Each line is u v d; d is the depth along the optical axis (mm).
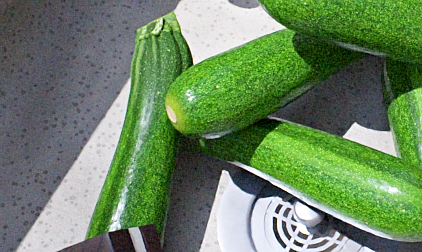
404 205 559
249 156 599
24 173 633
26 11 662
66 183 630
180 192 629
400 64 628
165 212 583
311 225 606
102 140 644
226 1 692
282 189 634
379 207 562
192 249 612
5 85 653
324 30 564
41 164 636
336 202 574
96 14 686
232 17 686
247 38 679
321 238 619
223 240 614
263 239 618
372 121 652
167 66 595
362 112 655
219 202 626
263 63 584
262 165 596
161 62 596
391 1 576
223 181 632
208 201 626
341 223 624
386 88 631
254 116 583
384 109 656
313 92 661
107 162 637
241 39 678
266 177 600
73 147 641
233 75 572
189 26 683
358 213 569
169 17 615
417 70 623
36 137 644
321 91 662
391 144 645
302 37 607
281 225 623
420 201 559
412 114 612
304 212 605
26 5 661
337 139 588
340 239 674
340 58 621
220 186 631
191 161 638
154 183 577
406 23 581
